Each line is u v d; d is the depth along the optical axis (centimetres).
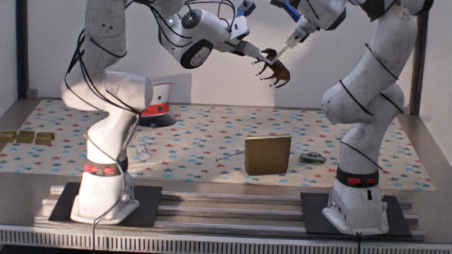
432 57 340.5
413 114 362.9
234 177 285.5
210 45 262.2
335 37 357.3
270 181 283.2
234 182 281.2
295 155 308.3
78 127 329.2
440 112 323.4
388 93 241.9
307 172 292.4
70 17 357.2
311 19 264.4
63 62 362.8
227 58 360.9
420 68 356.2
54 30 359.0
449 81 311.1
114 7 227.9
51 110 348.9
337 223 244.1
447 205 268.3
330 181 285.1
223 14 355.7
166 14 246.5
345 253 240.0
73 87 239.4
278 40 358.3
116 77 241.1
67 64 363.0
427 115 345.9
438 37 331.0
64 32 359.1
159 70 363.0
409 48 226.1
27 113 344.0
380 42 226.4
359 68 234.9
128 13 356.3
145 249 240.6
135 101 240.8
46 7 356.2
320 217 250.0
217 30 261.2
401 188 281.0
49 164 289.9
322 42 358.1
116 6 228.2
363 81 233.6
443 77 320.7
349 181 242.9
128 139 243.4
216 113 353.5
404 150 317.7
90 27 230.1
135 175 283.7
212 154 306.1
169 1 242.9
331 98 236.7
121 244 240.7
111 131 242.8
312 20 264.7
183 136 323.9
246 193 272.8
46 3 355.7
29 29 359.0
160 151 307.0
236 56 360.6
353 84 235.3
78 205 249.1
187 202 264.1
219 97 365.7
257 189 276.4
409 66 360.1
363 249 239.3
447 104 312.8
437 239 243.7
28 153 299.3
